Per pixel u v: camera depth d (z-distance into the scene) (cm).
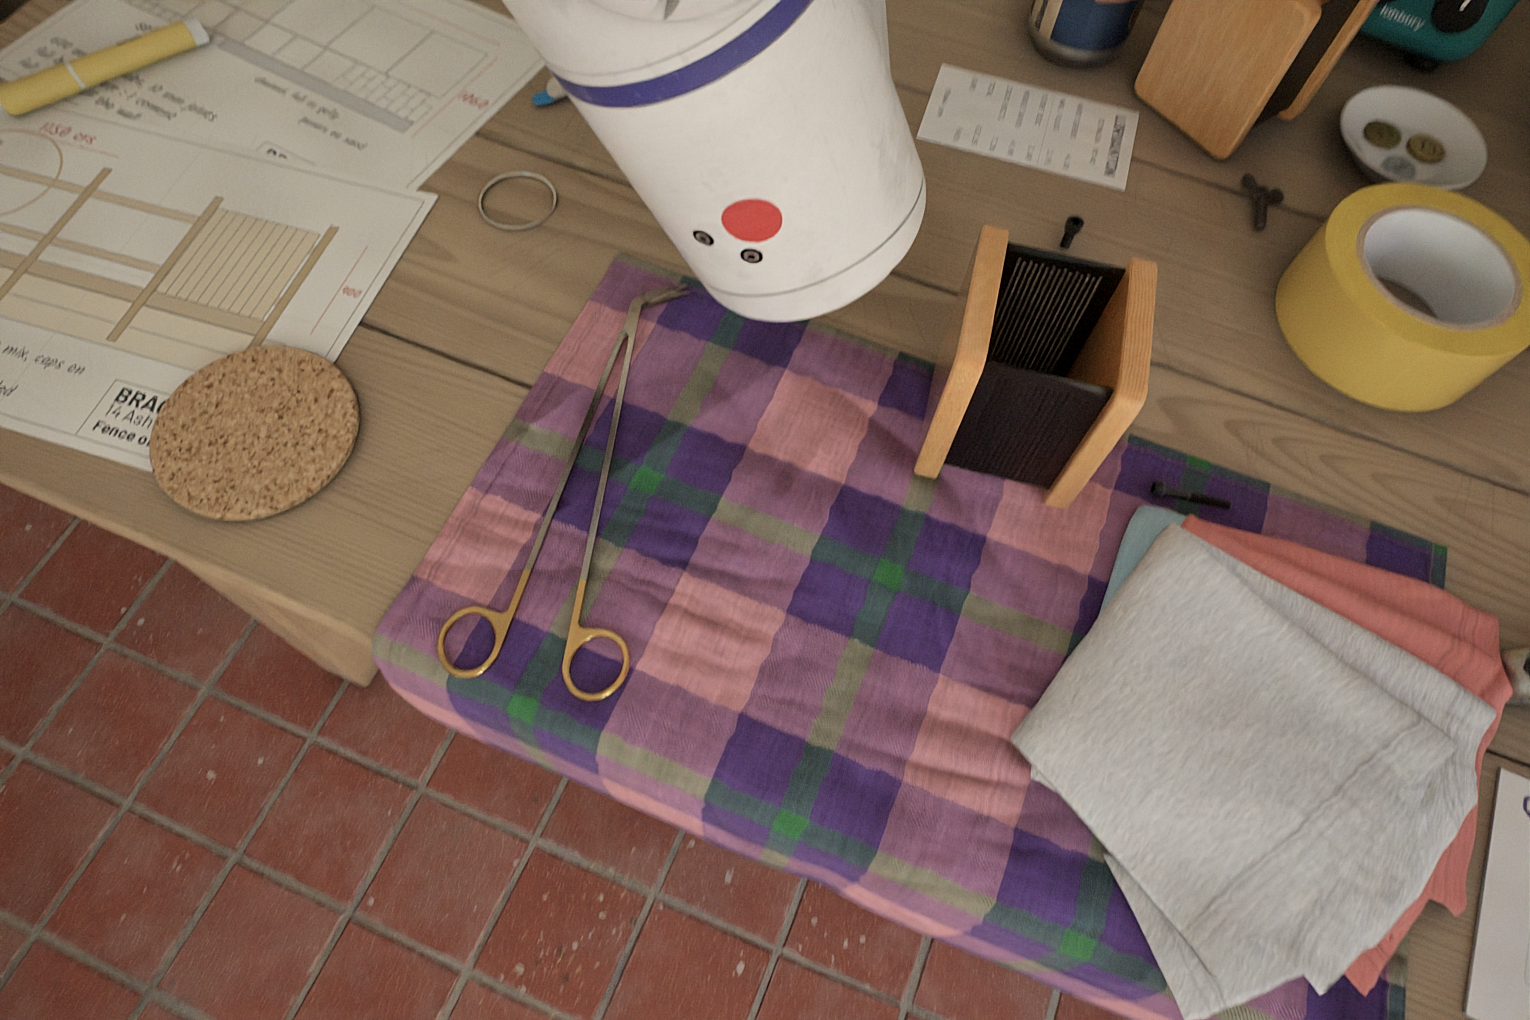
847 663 41.7
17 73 56.4
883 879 38.7
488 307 49.8
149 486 44.4
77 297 49.0
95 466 44.7
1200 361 50.0
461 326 49.2
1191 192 55.6
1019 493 45.8
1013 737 39.4
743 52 25.8
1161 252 53.3
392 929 103.9
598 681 40.9
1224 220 54.7
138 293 49.3
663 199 31.3
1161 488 45.3
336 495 44.5
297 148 54.4
